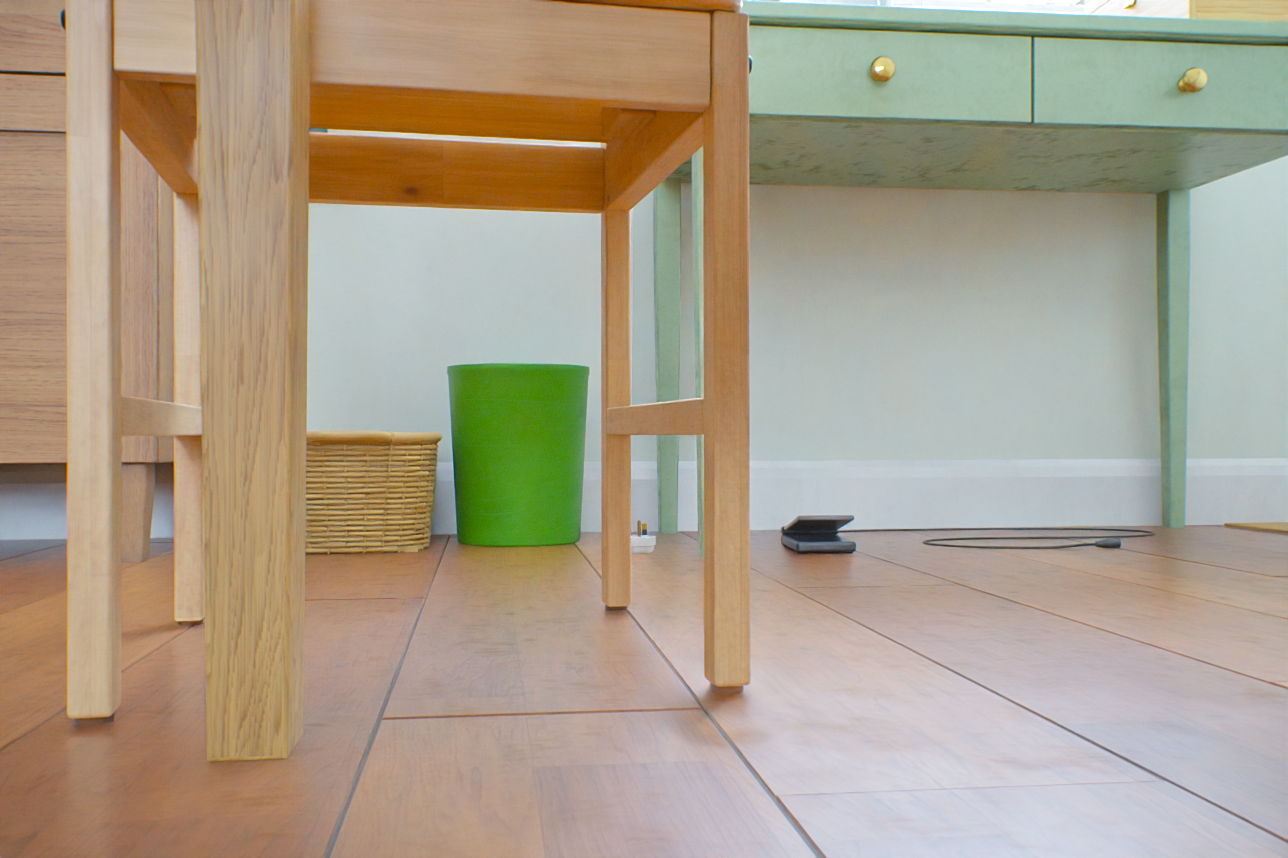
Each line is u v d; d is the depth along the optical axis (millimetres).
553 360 2099
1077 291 2222
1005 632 1034
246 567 633
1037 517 2195
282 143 636
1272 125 1760
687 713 739
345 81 742
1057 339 2217
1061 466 2205
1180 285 2172
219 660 631
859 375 2169
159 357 1619
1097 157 1915
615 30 778
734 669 789
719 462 787
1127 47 1732
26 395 1585
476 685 819
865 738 676
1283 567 1531
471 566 1556
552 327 2099
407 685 820
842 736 681
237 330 633
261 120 634
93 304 707
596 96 775
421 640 998
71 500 704
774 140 1796
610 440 1158
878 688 808
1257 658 913
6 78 1576
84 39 706
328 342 2051
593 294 2108
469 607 1188
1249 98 1756
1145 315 2238
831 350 2162
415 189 1124
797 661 904
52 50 1585
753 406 2144
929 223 2186
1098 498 2210
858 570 1502
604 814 543
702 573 1471
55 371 1590
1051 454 2215
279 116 636
